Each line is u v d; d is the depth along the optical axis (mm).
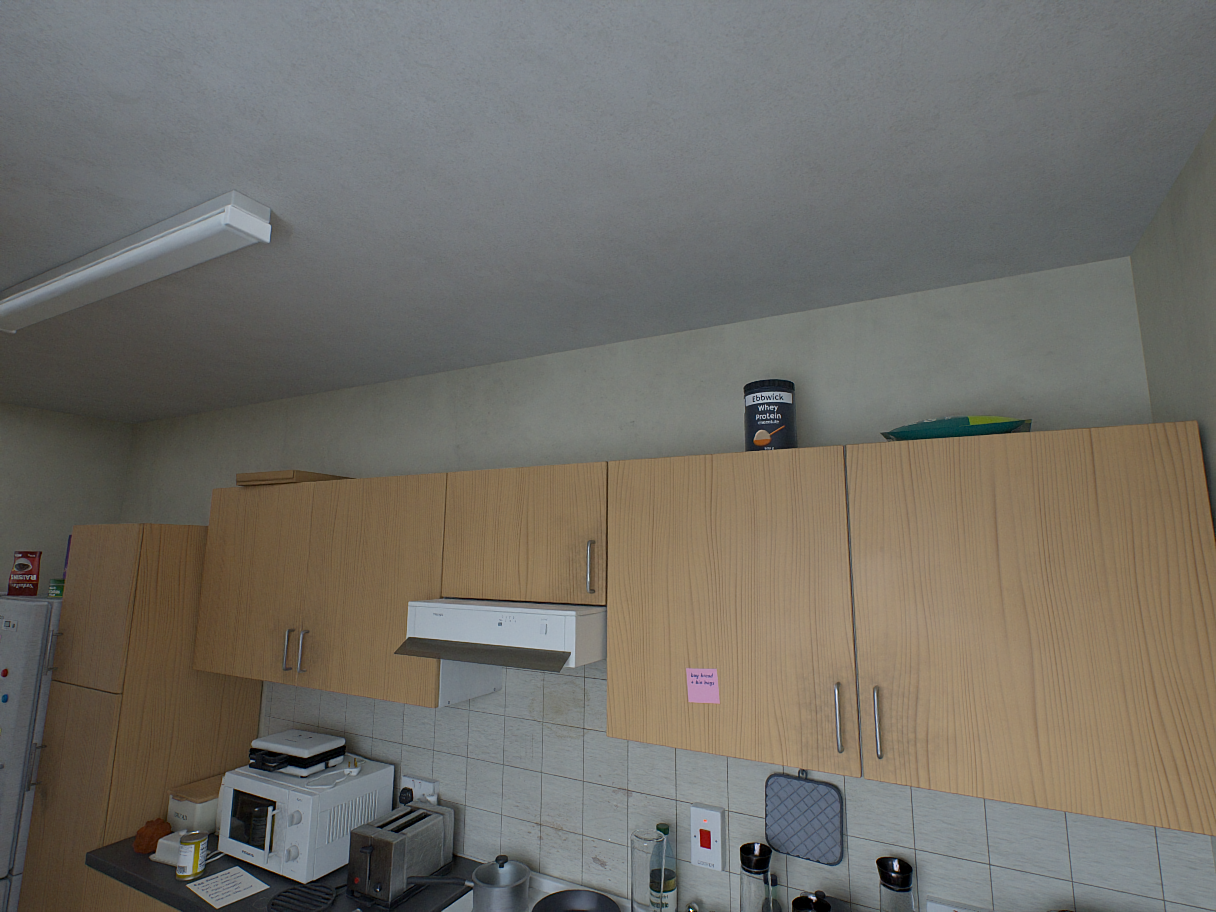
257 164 1155
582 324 1946
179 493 3225
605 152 1112
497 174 1179
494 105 998
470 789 2121
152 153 1126
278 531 2302
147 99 991
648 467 1630
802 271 1569
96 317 1925
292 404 2891
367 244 1452
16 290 1680
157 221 1359
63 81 955
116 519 3445
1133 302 1458
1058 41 864
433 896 1845
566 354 2200
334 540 2153
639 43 874
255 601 2305
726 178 1185
